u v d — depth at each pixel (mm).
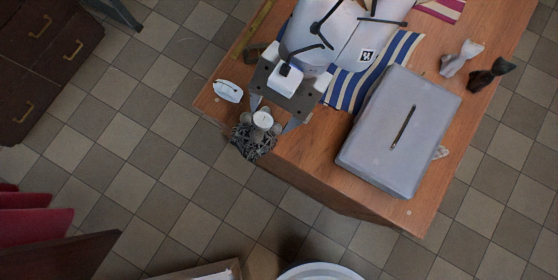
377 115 603
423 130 598
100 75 1642
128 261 1457
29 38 1280
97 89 1627
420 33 730
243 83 703
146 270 1449
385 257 1464
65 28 1401
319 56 385
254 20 735
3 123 1376
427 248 1472
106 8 1688
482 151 1567
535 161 1558
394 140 586
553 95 1628
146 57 1664
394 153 588
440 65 714
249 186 1528
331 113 690
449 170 665
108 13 1682
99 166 1546
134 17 1711
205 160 1553
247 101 695
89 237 1235
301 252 1467
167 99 1617
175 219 1496
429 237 1483
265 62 434
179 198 1515
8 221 962
